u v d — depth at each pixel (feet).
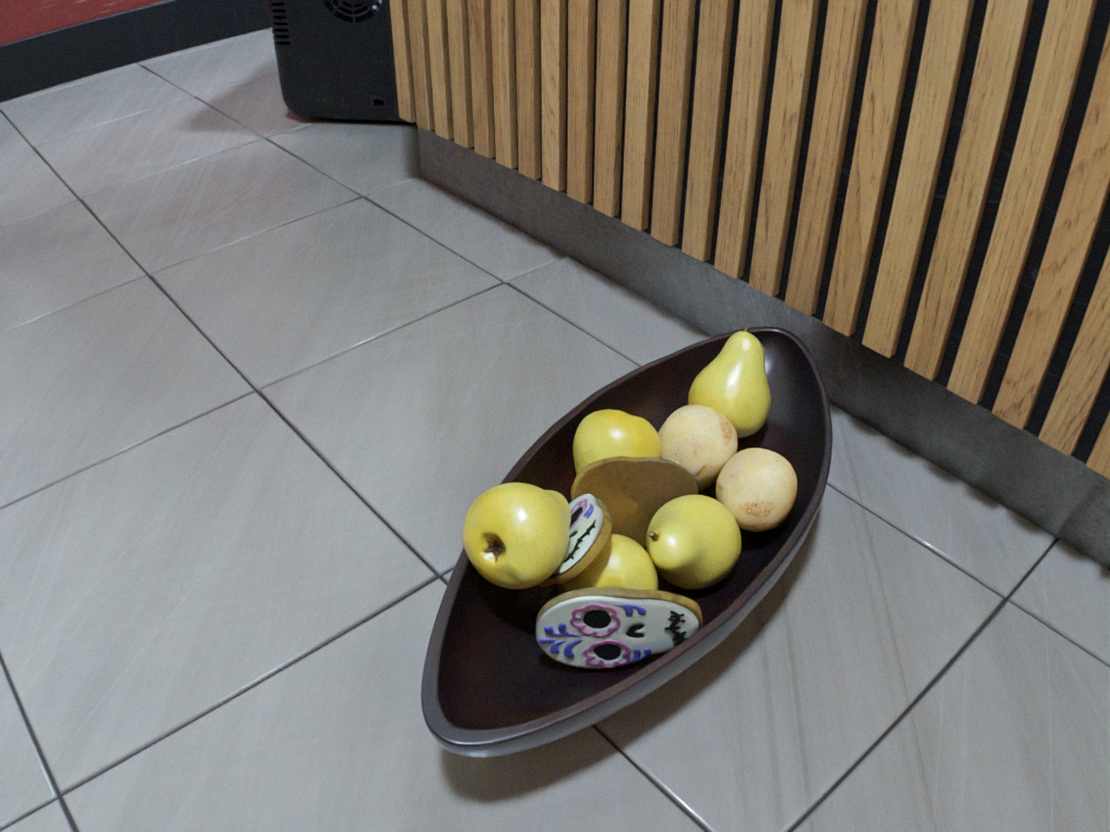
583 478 2.074
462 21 3.123
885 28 1.923
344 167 4.168
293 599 2.144
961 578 2.167
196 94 5.136
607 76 2.684
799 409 2.416
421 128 3.882
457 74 3.271
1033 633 2.018
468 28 3.155
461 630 1.825
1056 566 2.181
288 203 3.875
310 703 1.912
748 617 2.094
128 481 2.473
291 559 2.247
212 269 3.425
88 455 2.563
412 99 3.610
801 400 2.426
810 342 2.690
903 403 2.504
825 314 2.422
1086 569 2.167
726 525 1.996
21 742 1.801
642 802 1.728
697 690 1.937
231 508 2.390
